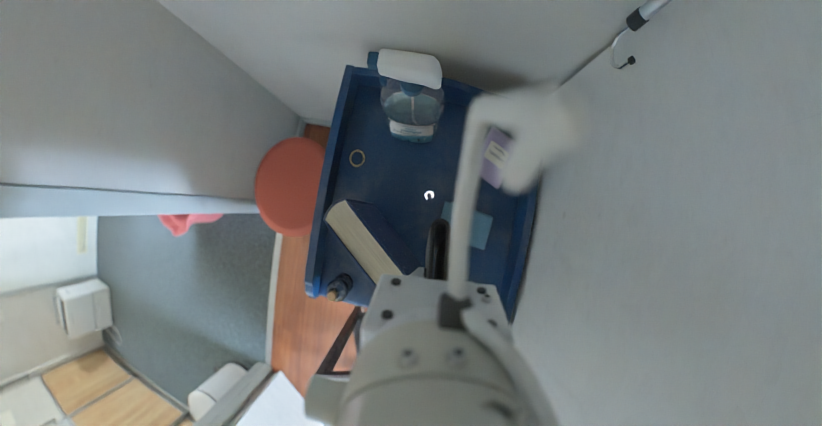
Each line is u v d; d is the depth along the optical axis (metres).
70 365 0.899
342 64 0.645
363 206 0.415
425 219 0.569
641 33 0.231
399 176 0.569
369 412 0.067
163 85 0.445
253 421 0.921
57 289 0.917
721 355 0.101
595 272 0.304
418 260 0.567
